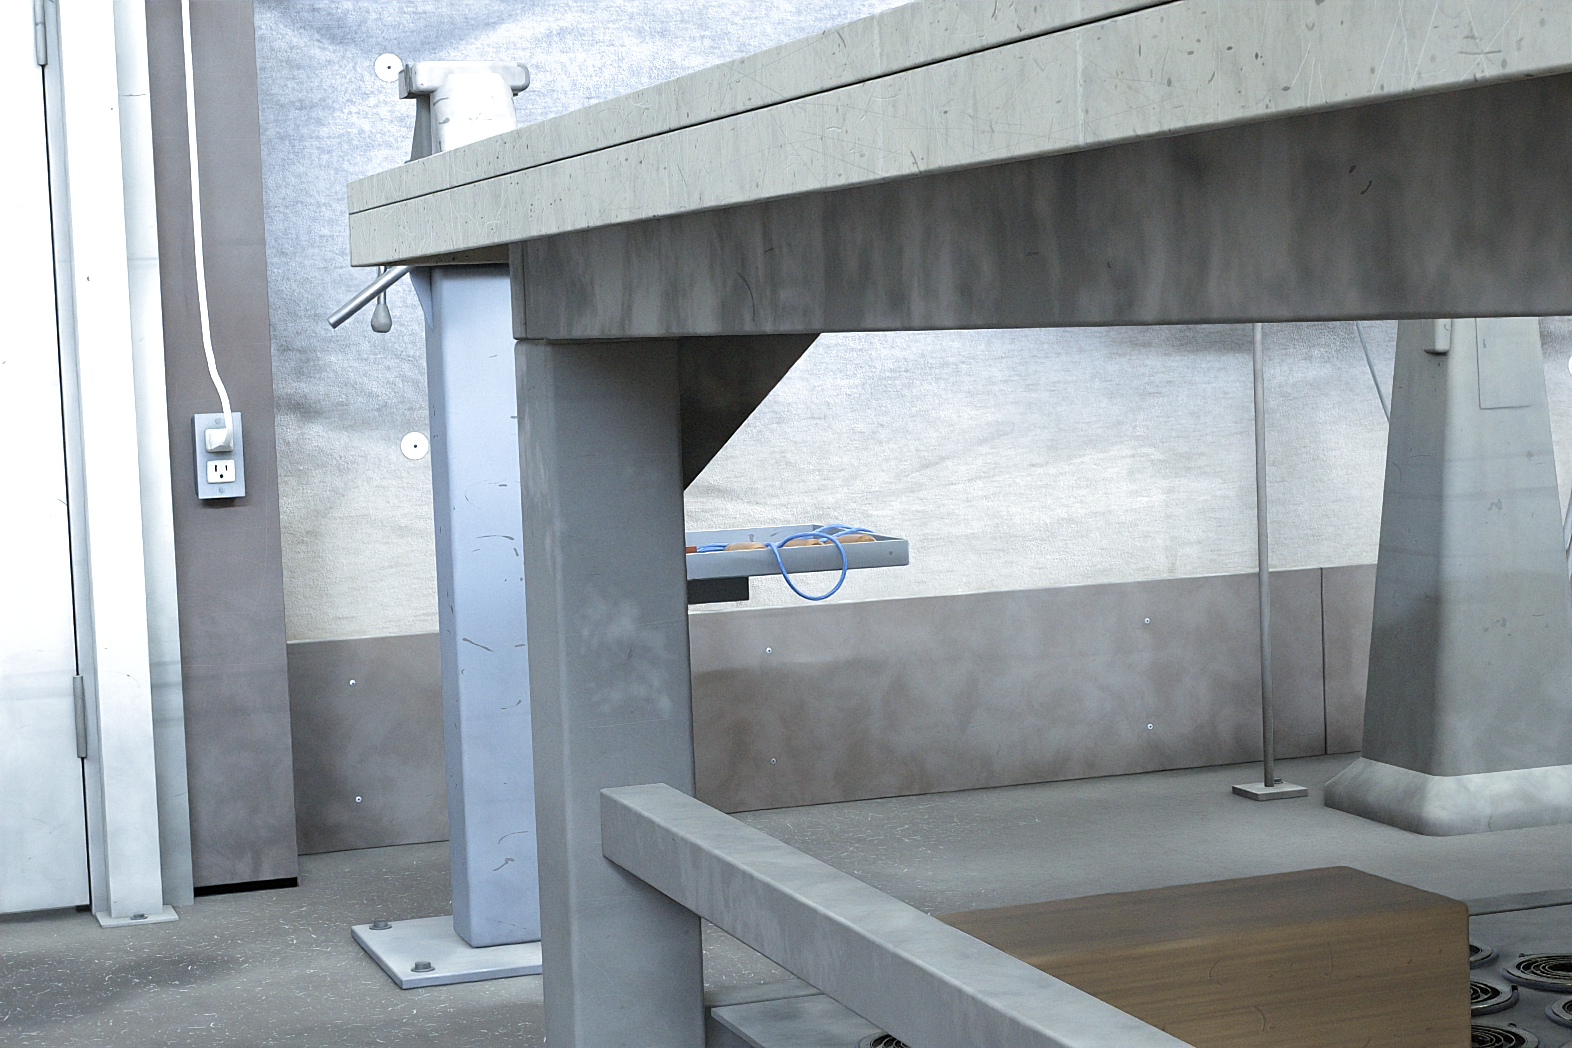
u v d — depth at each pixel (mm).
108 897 3481
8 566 3444
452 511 3134
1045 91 950
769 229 1537
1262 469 3997
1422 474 3780
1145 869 3540
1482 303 889
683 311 1696
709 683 4034
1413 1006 1683
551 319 1995
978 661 4168
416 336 3893
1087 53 918
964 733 4167
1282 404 4330
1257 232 1024
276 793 3618
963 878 3527
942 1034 1435
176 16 3522
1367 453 4385
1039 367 4194
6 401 3432
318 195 3839
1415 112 919
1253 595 4310
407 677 3891
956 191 1286
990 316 1258
